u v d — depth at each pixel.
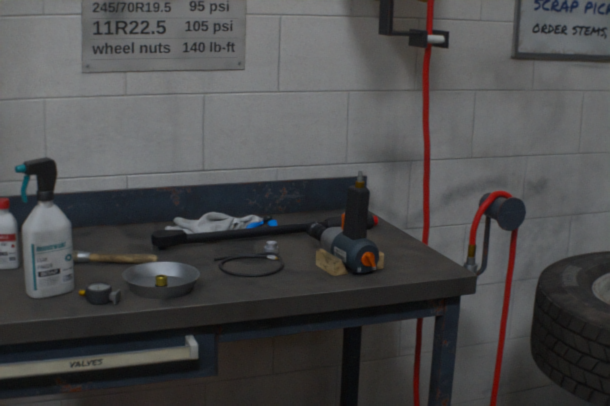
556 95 2.595
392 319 1.837
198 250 1.954
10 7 1.954
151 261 1.829
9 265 1.767
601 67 2.637
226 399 2.420
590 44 2.581
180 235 1.944
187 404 2.378
